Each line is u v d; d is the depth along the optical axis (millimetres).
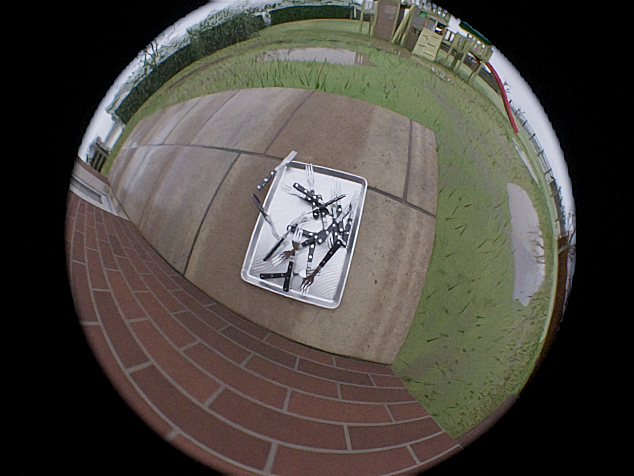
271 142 614
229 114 675
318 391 237
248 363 255
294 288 484
